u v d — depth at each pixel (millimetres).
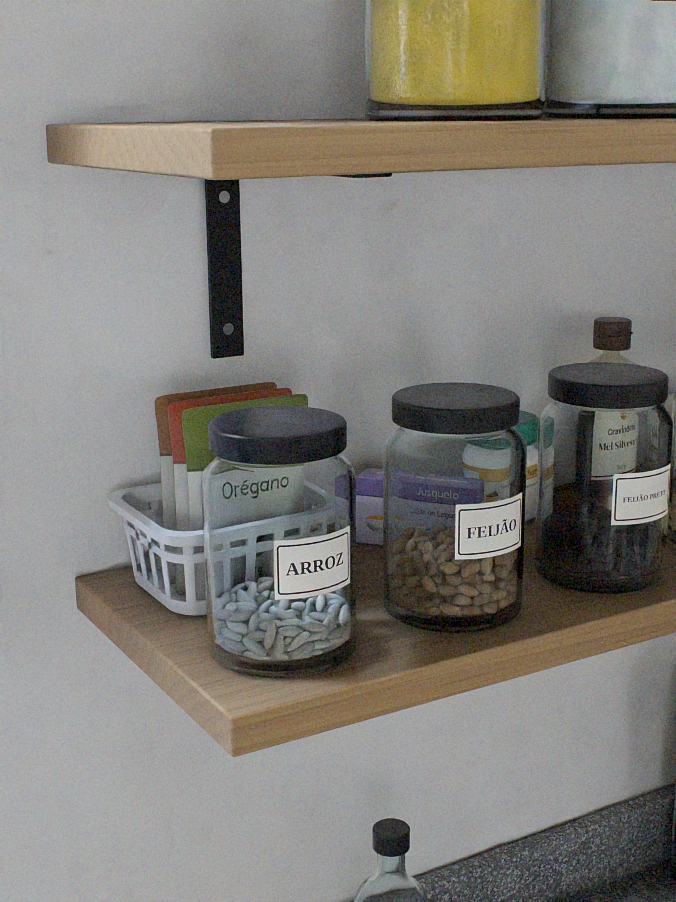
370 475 932
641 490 823
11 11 781
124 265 855
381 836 979
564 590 849
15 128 799
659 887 1204
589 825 1181
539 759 1156
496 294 1016
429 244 974
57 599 884
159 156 655
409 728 1070
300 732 702
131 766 943
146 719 940
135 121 837
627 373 844
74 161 766
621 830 1201
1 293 817
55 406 852
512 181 1000
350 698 714
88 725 917
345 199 928
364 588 856
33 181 812
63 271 835
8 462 844
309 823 1039
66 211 827
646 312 1101
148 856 967
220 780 985
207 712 704
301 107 894
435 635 779
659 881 1213
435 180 964
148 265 863
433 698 745
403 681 731
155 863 972
